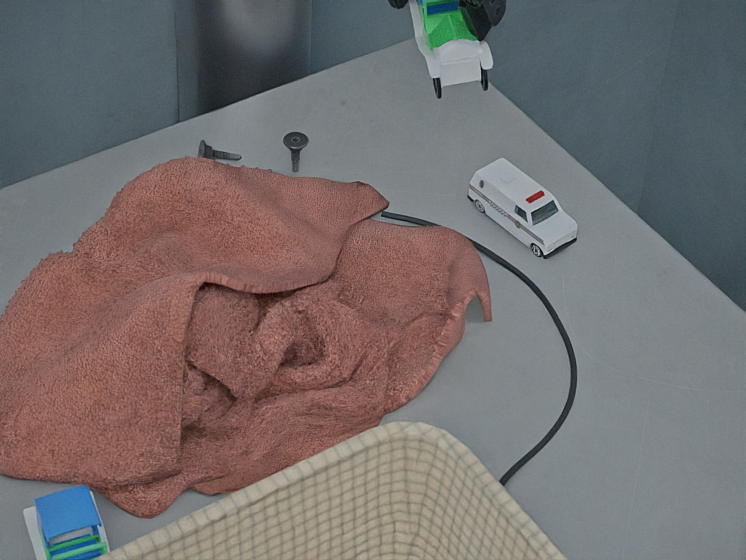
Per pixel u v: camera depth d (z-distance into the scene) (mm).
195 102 1339
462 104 1280
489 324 1124
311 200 1154
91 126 1395
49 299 1054
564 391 1086
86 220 1177
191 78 1327
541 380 1092
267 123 1256
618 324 1129
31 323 1047
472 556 891
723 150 1747
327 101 1276
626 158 1837
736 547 1007
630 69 1747
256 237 1094
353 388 1040
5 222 1173
